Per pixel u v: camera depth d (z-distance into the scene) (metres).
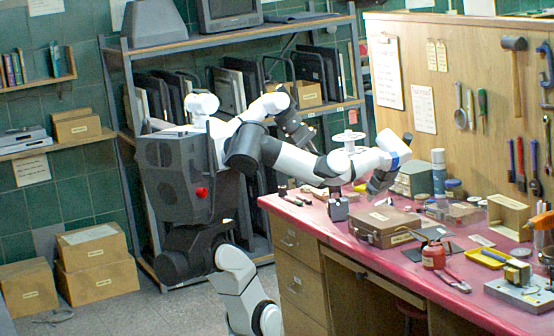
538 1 6.534
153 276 5.203
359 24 5.944
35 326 4.814
